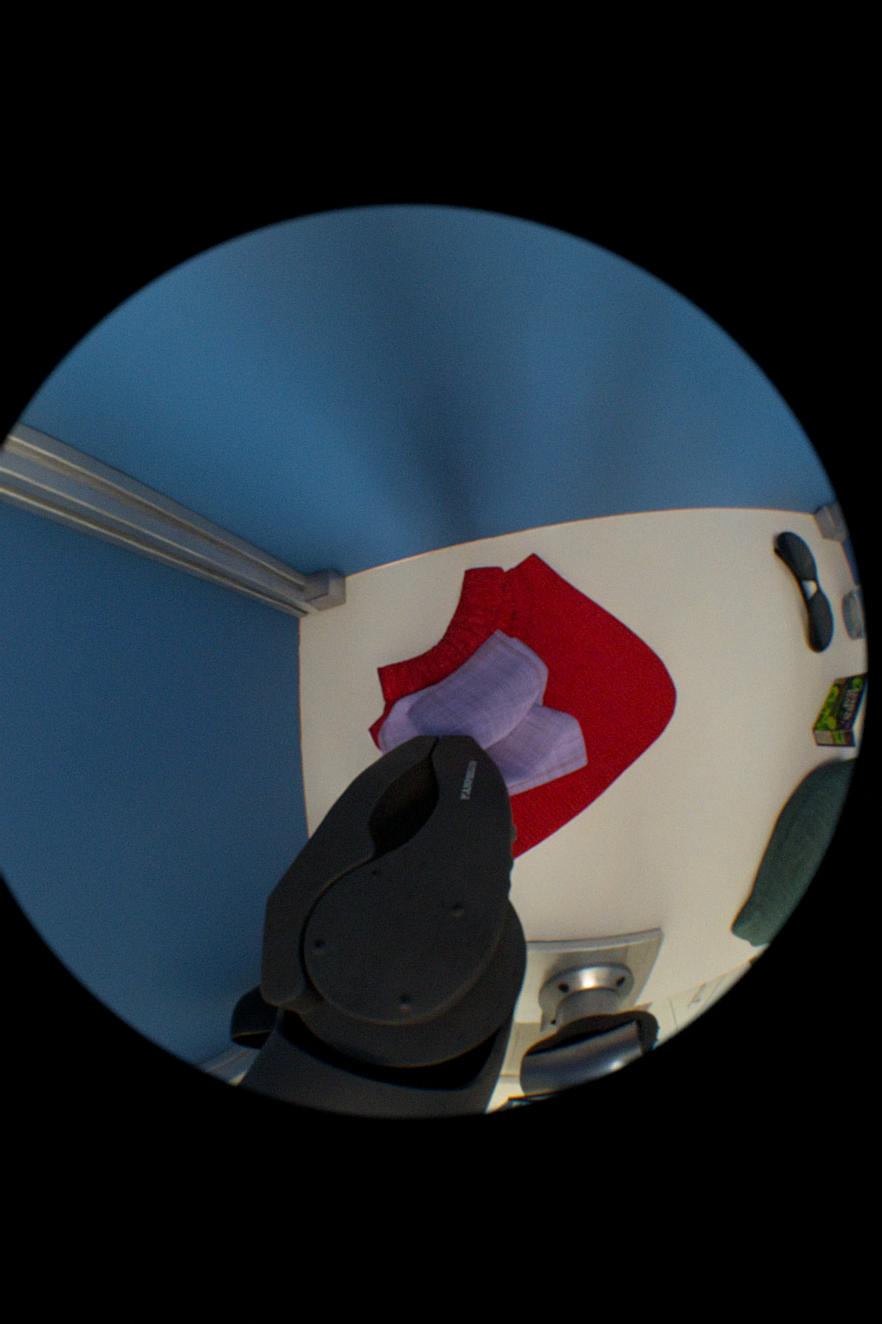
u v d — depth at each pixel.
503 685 0.197
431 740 0.133
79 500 0.090
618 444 0.138
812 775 0.081
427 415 0.134
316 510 0.212
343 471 0.174
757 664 0.145
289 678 0.327
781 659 0.130
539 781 0.213
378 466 0.173
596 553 0.225
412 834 0.113
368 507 0.217
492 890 0.052
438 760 0.111
